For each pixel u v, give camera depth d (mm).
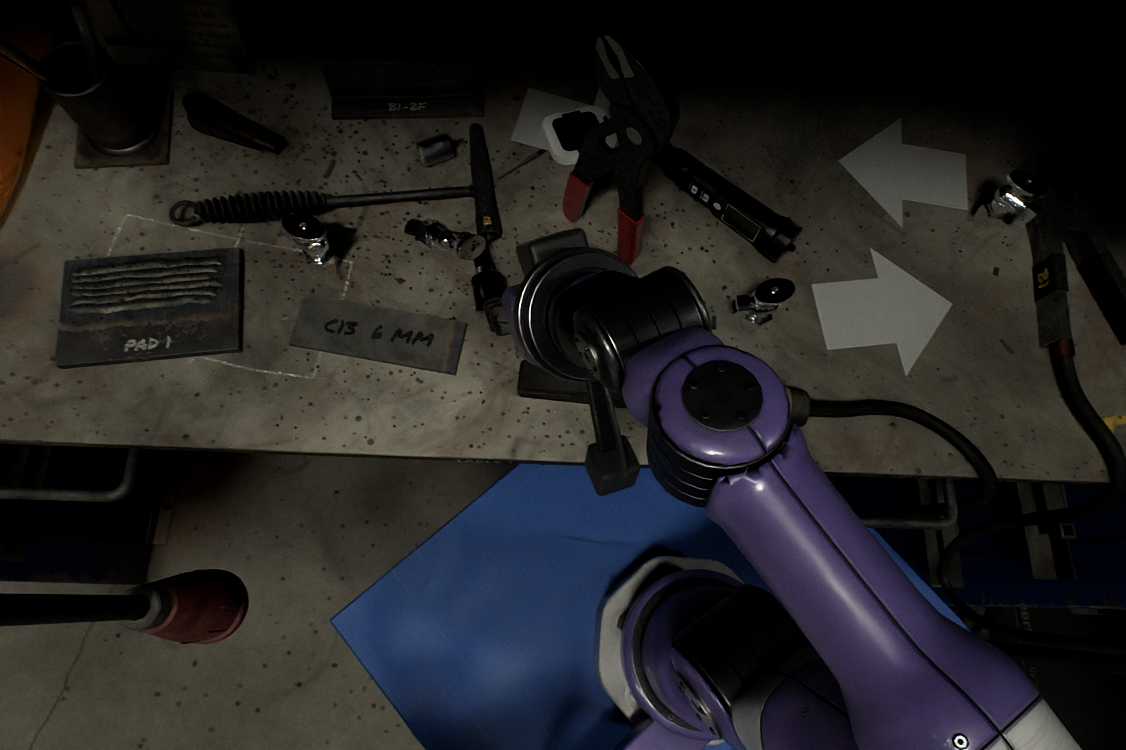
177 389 615
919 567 1183
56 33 716
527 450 621
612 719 599
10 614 445
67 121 687
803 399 617
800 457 241
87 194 665
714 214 703
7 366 610
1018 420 666
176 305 627
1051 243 696
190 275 635
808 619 231
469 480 1511
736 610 415
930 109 771
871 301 691
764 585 643
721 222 707
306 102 714
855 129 755
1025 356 687
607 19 775
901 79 781
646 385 258
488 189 679
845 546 228
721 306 679
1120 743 1027
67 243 648
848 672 224
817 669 350
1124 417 675
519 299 354
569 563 636
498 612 618
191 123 688
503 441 622
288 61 727
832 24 770
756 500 235
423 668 600
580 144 701
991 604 999
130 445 601
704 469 238
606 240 691
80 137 677
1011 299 705
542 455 621
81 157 671
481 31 757
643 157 526
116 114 635
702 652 400
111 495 588
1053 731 205
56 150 676
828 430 648
